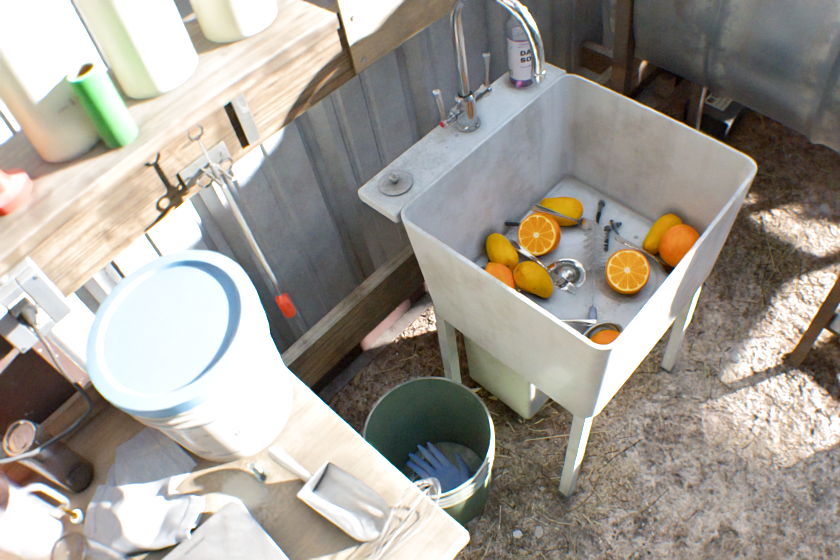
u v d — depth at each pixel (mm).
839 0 1126
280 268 1609
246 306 867
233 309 873
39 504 998
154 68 720
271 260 1578
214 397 827
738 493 1665
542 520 1713
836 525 1560
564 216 1520
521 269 1407
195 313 878
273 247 1552
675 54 1489
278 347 1824
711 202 1370
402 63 1584
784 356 1876
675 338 1751
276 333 1784
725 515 1637
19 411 988
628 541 1643
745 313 1983
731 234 2167
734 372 1874
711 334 1960
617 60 1601
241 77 748
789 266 2058
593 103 1448
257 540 908
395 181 1295
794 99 1313
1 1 546
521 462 1818
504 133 1382
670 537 1630
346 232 1780
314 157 1539
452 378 1774
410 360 2061
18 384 962
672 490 1703
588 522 1691
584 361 1099
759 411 1790
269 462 997
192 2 759
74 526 968
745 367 1877
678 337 1736
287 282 1657
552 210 1512
